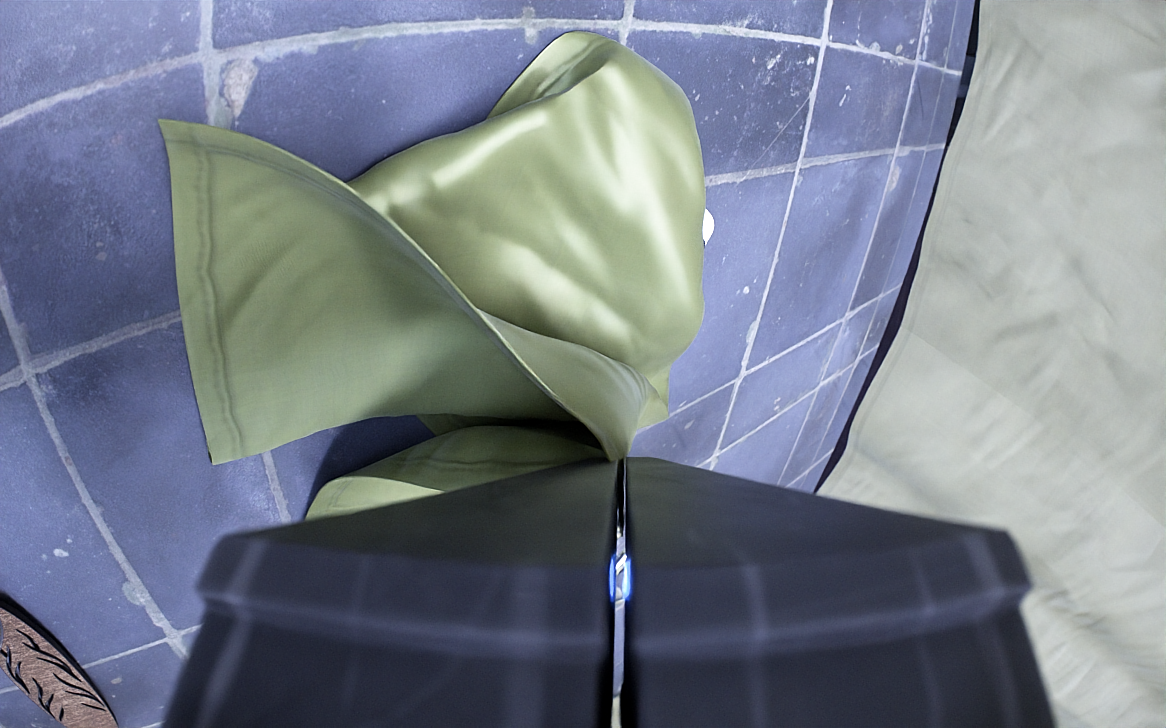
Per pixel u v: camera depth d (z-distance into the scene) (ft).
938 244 1.313
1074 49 0.860
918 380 1.511
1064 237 1.018
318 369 0.477
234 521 0.514
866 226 1.066
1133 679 0.960
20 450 0.333
